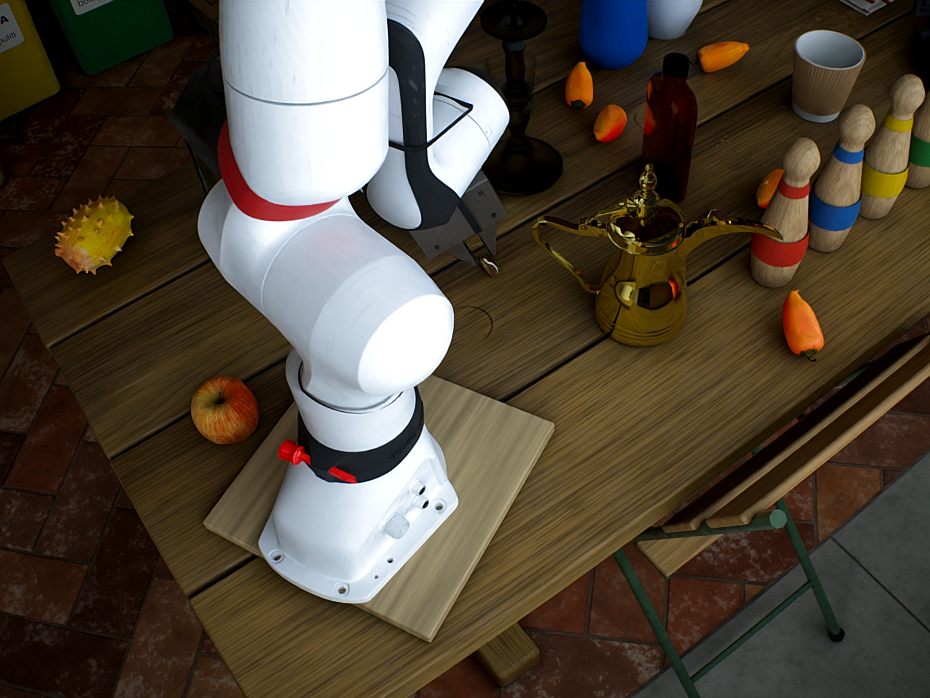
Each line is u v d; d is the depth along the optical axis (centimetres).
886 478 180.2
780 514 85.6
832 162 108.3
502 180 127.1
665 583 171.2
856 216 113.0
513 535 97.4
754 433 102.8
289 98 56.7
